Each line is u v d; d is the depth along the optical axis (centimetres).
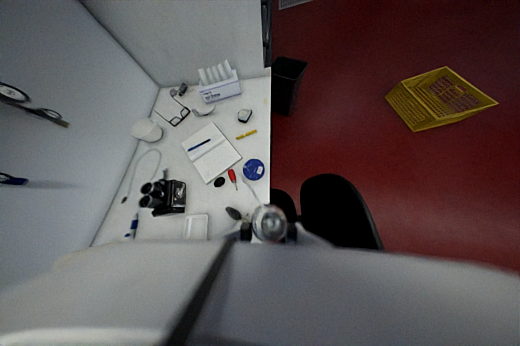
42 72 42.6
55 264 39.7
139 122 61.3
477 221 105.0
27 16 41.9
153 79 74.3
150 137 59.0
